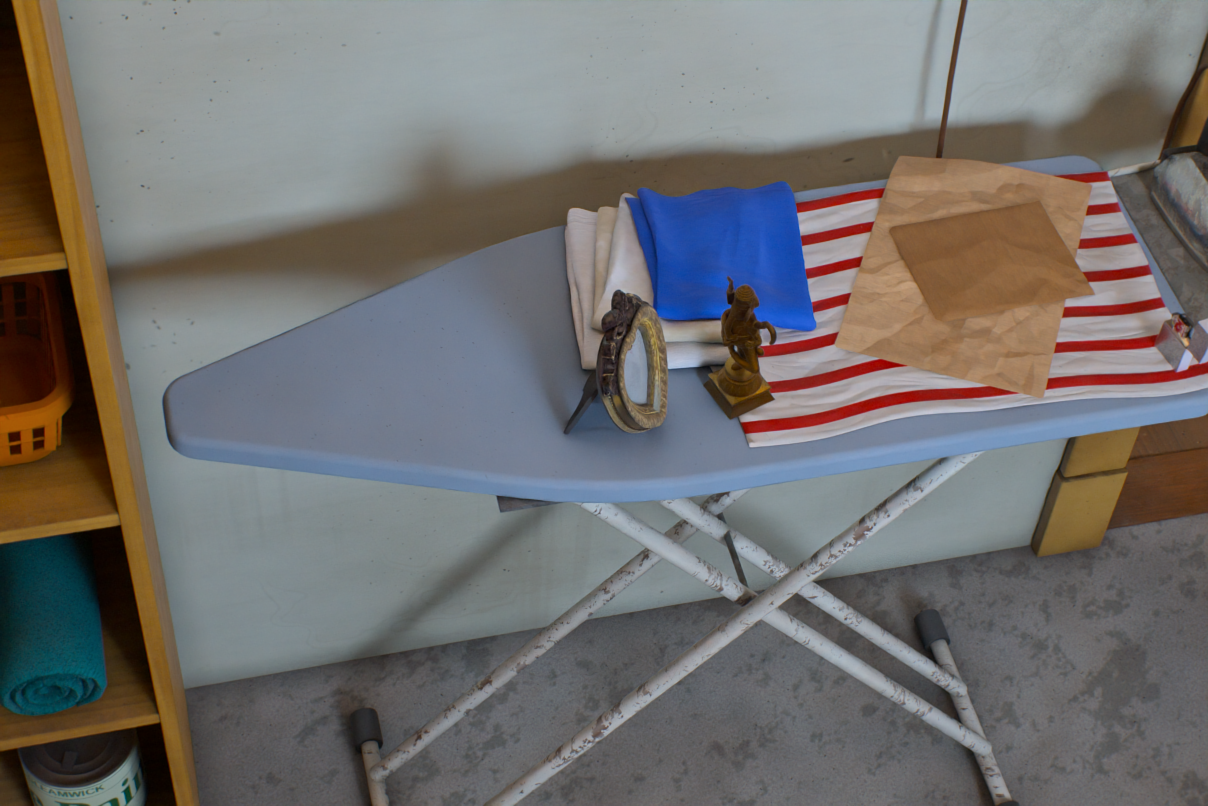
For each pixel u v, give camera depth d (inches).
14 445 78.06
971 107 89.23
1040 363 79.14
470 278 80.68
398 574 104.65
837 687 109.73
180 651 105.16
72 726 86.02
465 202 86.36
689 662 90.82
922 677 110.42
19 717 86.17
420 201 85.72
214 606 103.02
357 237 86.41
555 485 74.49
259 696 107.60
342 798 104.03
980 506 112.43
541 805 104.33
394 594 105.84
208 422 75.37
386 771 102.87
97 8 74.92
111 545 91.98
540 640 97.82
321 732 106.40
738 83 84.97
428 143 83.43
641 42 82.10
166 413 75.66
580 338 78.44
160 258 84.71
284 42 77.98
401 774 105.06
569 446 75.50
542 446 75.44
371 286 88.77
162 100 78.69
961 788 106.21
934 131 89.80
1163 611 114.02
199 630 104.21
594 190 87.61
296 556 101.57
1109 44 88.36
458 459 74.85
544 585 108.37
